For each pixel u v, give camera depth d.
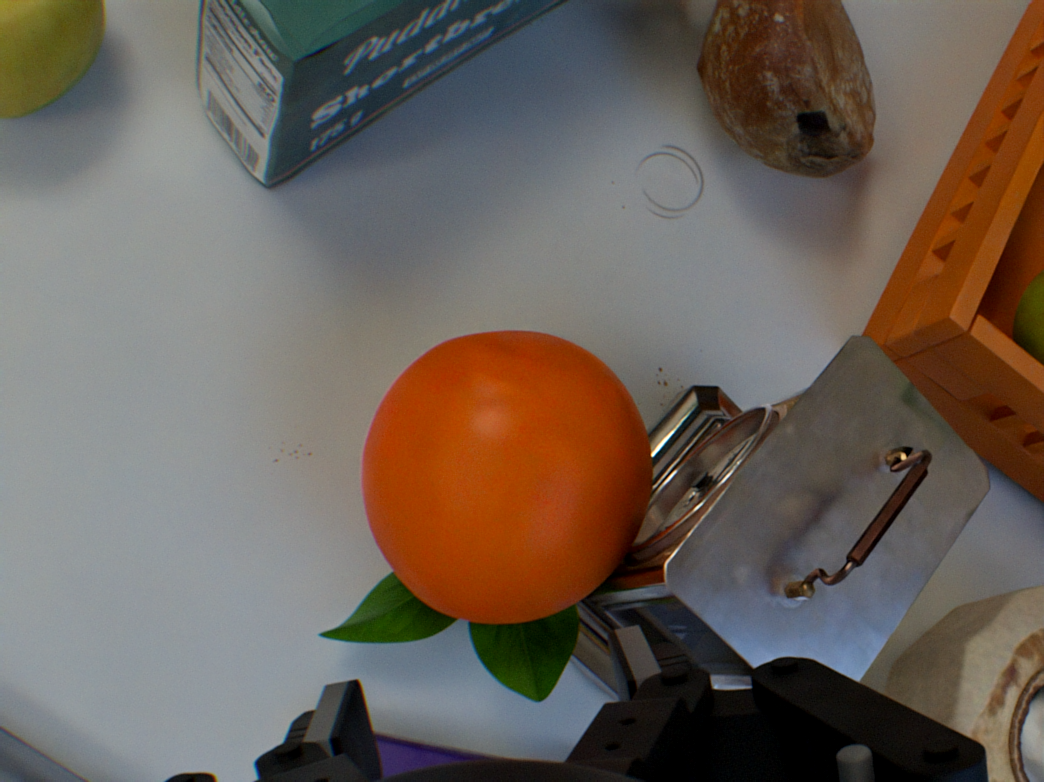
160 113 0.372
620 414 0.364
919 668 0.491
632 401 0.379
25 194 0.341
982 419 0.528
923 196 0.570
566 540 0.347
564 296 0.460
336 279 0.408
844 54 0.484
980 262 0.474
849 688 0.182
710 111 0.508
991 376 0.489
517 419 0.336
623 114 0.484
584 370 0.361
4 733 0.308
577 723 0.443
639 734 0.158
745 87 0.445
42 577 0.336
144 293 0.366
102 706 0.343
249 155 0.377
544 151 0.462
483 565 0.339
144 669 0.353
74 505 0.345
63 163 0.350
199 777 0.165
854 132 0.471
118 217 0.362
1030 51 0.575
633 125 0.486
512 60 0.457
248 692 0.374
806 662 0.196
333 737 0.183
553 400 0.344
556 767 0.104
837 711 0.173
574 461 0.344
